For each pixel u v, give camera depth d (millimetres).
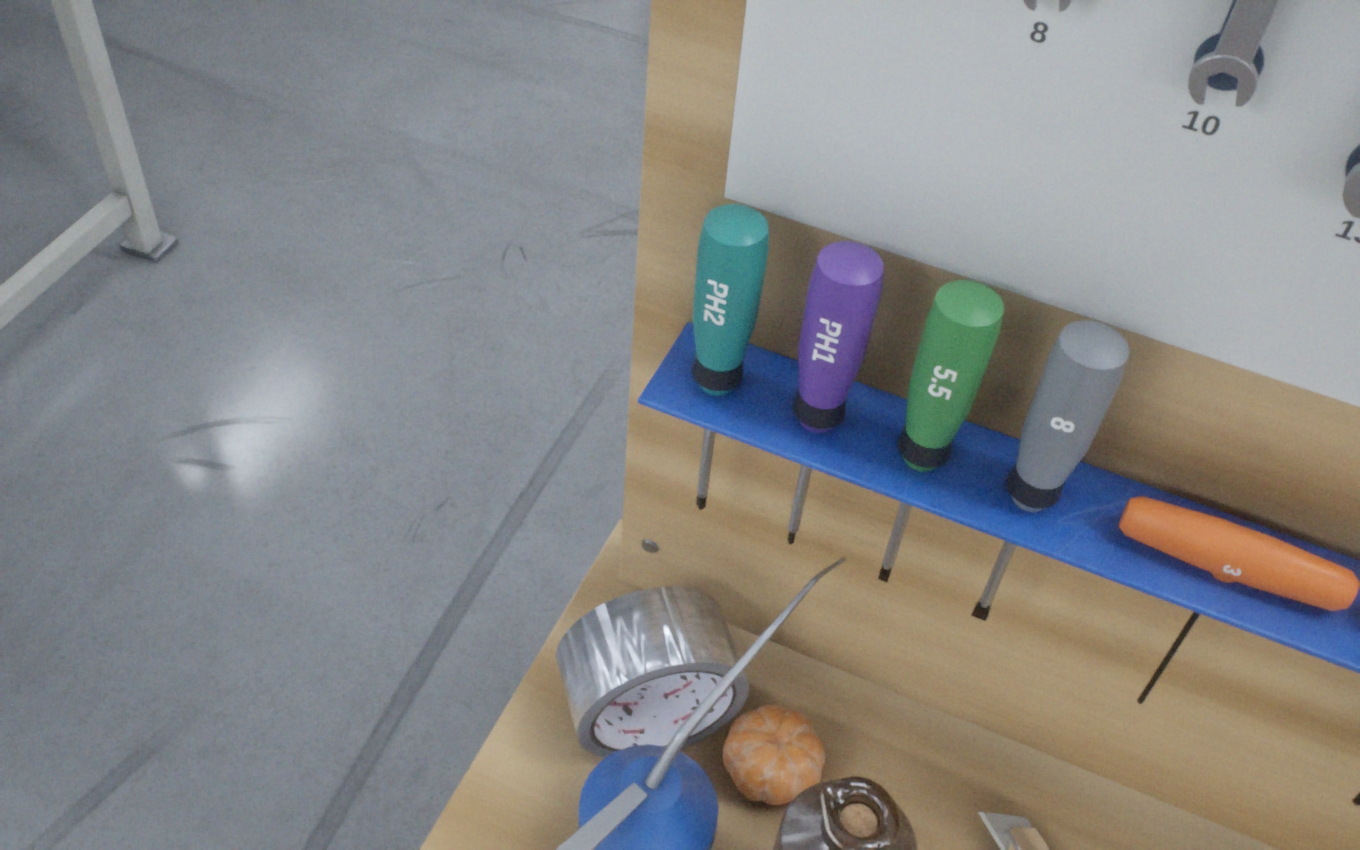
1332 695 673
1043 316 586
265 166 2498
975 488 620
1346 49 455
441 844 783
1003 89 518
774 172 593
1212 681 703
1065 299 574
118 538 1932
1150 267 546
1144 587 589
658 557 839
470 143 2580
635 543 839
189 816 1666
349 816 1678
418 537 1964
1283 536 612
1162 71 487
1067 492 621
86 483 1993
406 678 1811
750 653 705
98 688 1774
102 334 2193
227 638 1835
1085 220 543
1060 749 801
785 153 583
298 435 2078
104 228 2187
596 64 2777
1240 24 449
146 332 2202
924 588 750
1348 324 526
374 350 2206
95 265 2298
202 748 1726
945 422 590
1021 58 507
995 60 512
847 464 625
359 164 2519
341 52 2752
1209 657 692
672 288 670
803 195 595
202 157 2505
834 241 606
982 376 573
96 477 2001
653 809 700
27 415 2072
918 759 837
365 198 2455
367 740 1748
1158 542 590
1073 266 561
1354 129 473
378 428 2097
